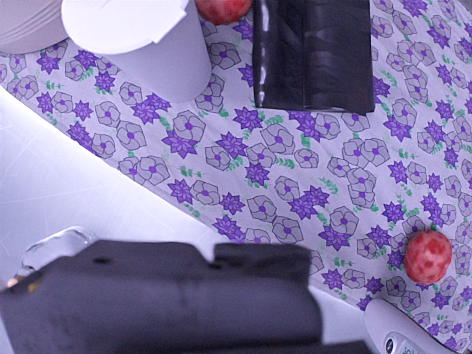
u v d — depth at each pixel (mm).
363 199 248
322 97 215
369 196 248
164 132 242
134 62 127
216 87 241
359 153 246
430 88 244
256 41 220
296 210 247
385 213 249
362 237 250
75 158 243
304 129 244
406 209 249
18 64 236
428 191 249
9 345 252
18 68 236
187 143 243
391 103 244
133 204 246
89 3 104
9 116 239
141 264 55
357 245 250
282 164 245
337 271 251
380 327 207
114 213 246
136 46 106
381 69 242
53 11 182
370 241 250
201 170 244
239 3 204
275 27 218
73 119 240
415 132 246
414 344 162
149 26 105
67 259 54
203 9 204
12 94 237
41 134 241
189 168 244
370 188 248
